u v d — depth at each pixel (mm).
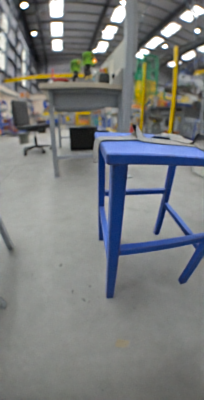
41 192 1058
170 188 575
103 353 272
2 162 1832
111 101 1154
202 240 344
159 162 209
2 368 180
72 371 220
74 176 1343
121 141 292
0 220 501
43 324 330
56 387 173
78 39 12536
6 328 291
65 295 426
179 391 153
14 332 287
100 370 228
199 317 339
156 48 14130
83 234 696
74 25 9765
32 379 179
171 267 528
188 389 151
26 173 1415
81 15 8278
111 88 1025
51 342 286
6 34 3446
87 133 2249
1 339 256
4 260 517
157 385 181
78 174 1388
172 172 541
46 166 1610
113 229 272
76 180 1262
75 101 1082
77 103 1094
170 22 8515
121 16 8608
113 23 9753
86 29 10690
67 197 1003
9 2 3664
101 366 239
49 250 595
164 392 159
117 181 226
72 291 441
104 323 351
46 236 669
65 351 269
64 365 232
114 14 8336
